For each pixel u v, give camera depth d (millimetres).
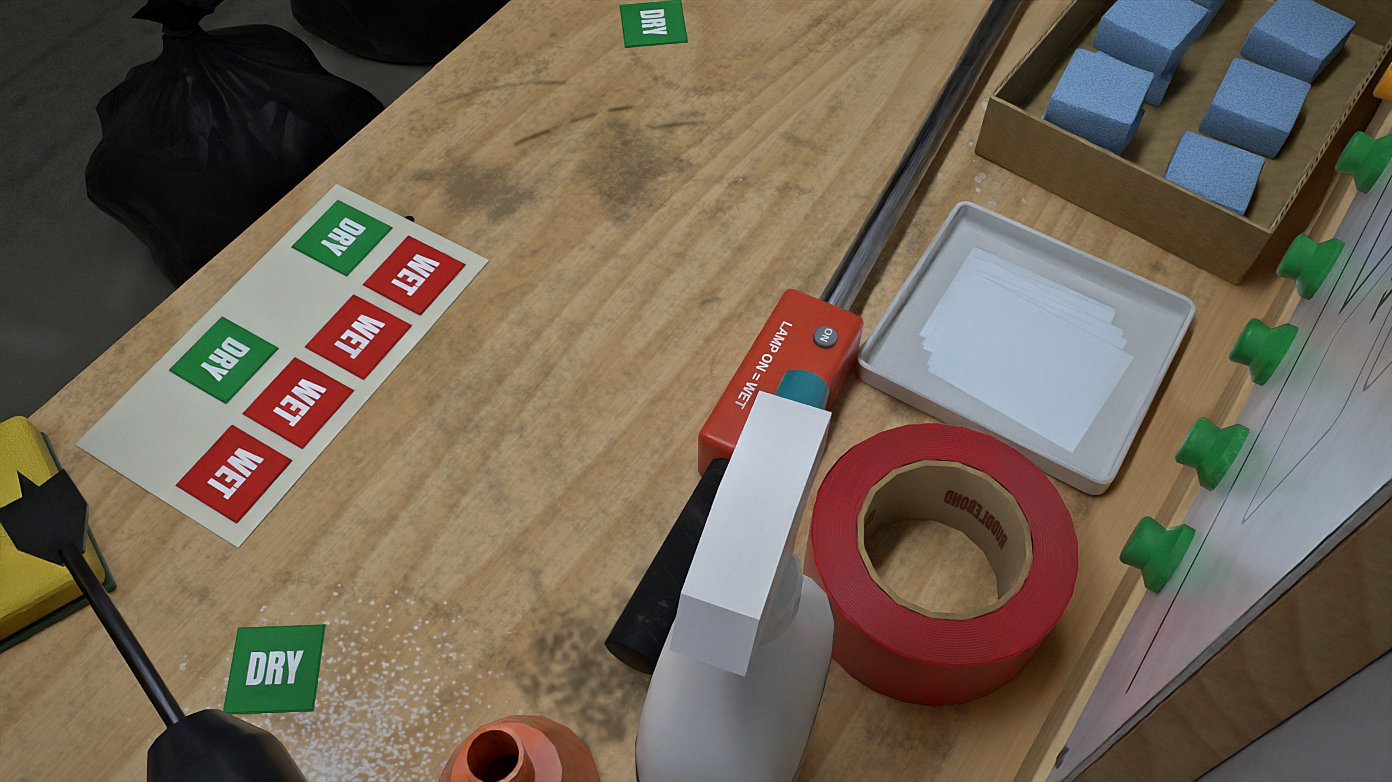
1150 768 306
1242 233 659
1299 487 250
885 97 774
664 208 725
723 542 313
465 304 687
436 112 769
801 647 389
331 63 2079
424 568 599
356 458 633
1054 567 532
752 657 320
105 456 633
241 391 655
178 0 1481
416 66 2074
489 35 808
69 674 571
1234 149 708
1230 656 245
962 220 712
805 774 543
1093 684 483
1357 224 439
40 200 1915
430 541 607
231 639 580
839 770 544
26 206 1908
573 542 606
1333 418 258
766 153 748
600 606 587
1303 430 287
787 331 621
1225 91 734
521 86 782
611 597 590
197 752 329
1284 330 427
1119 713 313
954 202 726
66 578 567
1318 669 229
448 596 591
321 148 1648
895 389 641
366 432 641
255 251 709
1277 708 248
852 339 621
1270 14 771
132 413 648
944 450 565
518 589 592
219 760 327
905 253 705
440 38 1988
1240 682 250
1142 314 676
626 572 597
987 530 585
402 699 563
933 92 776
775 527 313
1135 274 673
